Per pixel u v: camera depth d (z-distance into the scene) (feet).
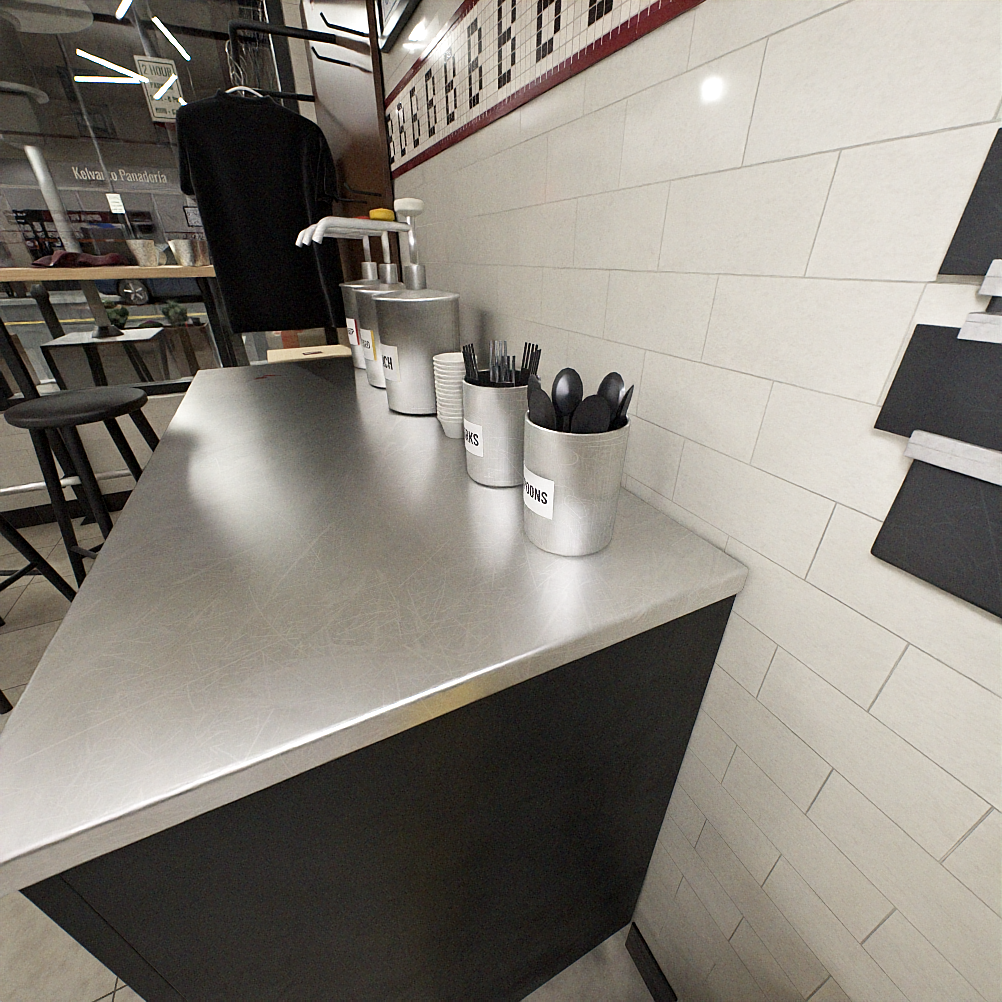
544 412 1.253
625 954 2.729
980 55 0.755
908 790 1.102
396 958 1.499
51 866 0.749
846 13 0.902
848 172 0.953
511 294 2.391
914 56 0.827
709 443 1.426
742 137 1.137
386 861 1.217
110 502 7.429
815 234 1.034
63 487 6.546
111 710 0.937
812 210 1.029
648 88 1.357
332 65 4.645
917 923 1.149
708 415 1.407
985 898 1.002
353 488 1.821
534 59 1.796
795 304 1.105
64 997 2.586
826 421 1.096
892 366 0.954
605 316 1.748
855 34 0.896
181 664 1.042
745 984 1.822
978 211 0.698
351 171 4.870
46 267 5.484
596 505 1.315
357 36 3.646
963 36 0.768
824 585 1.185
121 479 7.374
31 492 6.937
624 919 2.527
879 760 1.150
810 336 1.089
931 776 1.050
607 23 1.432
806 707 1.309
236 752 0.856
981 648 0.917
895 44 0.847
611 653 1.251
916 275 0.888
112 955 0.936
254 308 5.464
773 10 1.016
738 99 1.126
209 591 1.268
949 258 0.738
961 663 0.953
